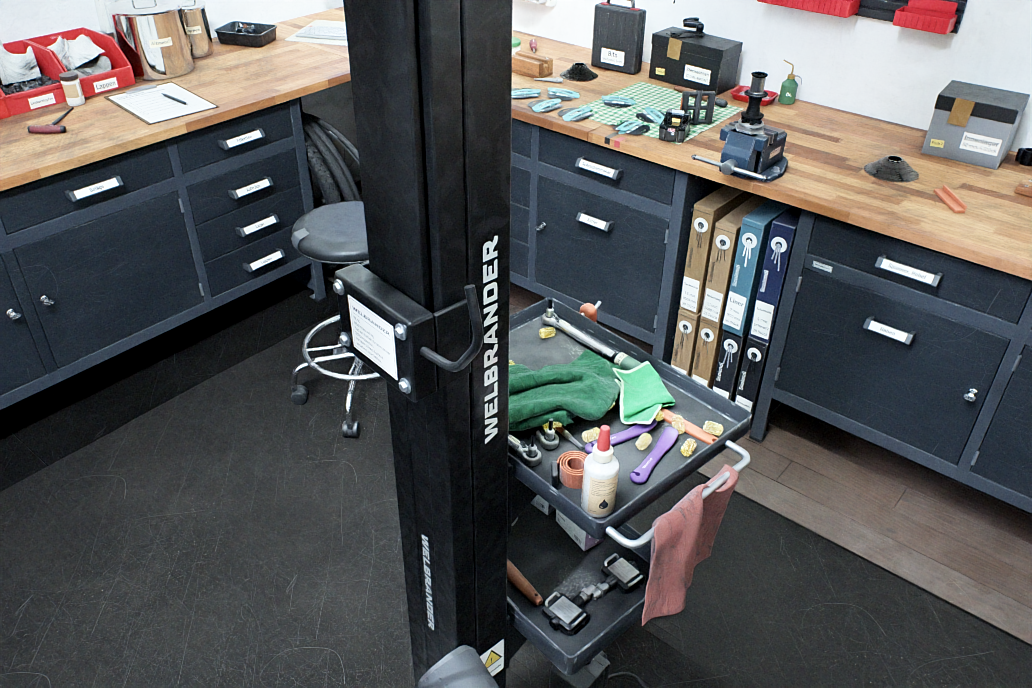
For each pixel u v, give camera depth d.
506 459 1.106
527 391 1.242
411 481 1.127
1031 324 1.996
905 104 2.613
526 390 1.247
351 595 2.183
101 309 2.614
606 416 1.253
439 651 1.298
